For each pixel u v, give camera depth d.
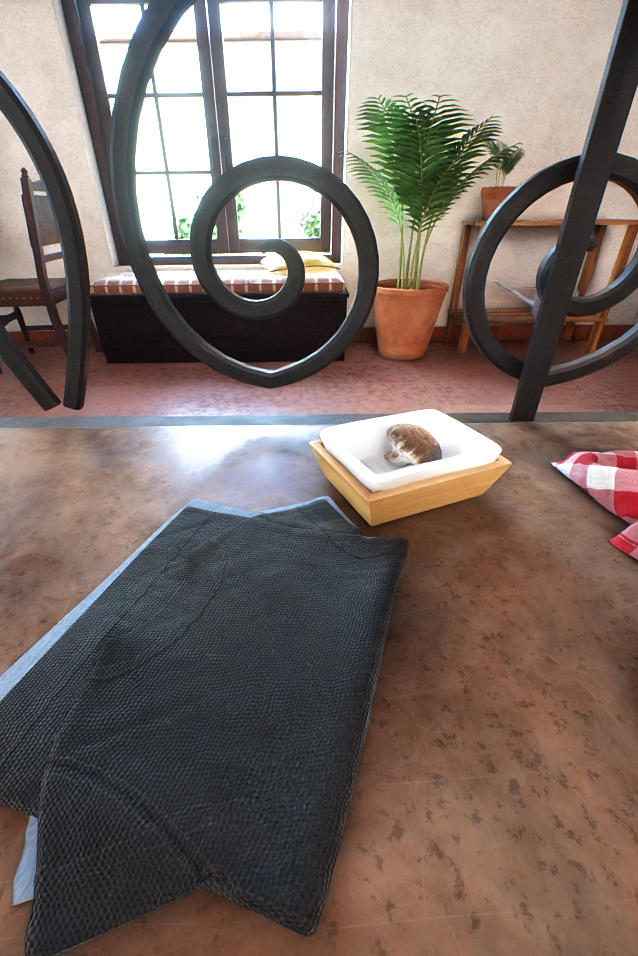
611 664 0.223
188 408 2.024
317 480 0.377
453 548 0.300
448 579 0.275
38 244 2.140
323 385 2.266
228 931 0.142
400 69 2.223
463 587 0.270
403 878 0.153
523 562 0.288
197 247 0.402
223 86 2.356
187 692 0.204
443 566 0.285
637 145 2.393
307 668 0.214
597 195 0.359
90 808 0.165
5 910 0.147
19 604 0.262
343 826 0.163
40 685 0.211
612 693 0.210
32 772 0.178
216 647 0.225
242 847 0.154
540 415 0.511
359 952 0.138
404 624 0.246
